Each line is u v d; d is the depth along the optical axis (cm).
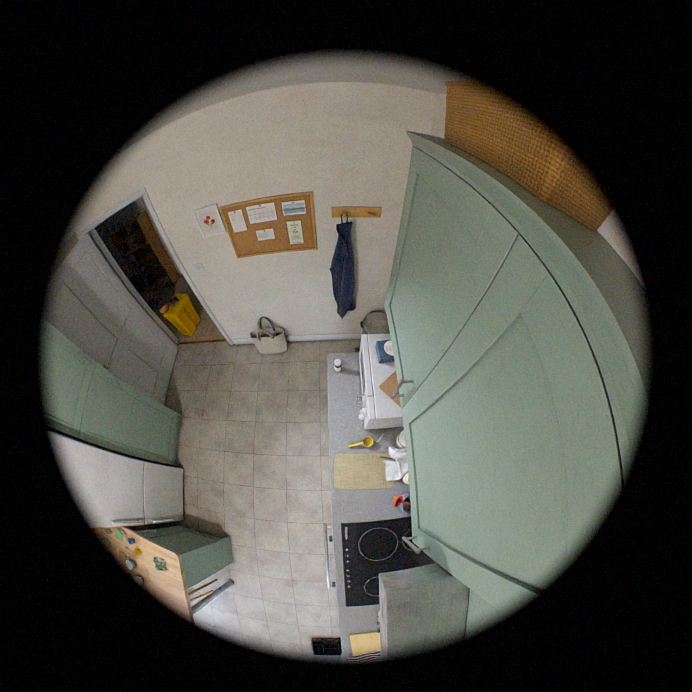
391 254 162.8
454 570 29.3
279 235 141.3
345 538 96.3
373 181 110.7
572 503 10.8
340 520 102.0
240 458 197.7
